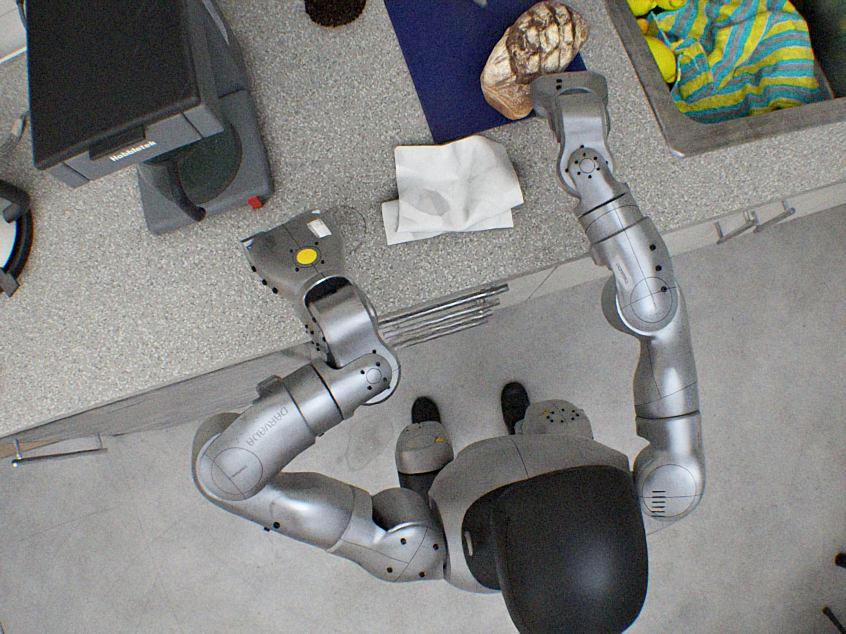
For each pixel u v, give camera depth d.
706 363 1.740
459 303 0.952
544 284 1.394
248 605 1.674
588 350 1.745
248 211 0.856
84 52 0.548
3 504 1.700
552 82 0.667
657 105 0.867
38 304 0.845
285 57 0.880
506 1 0.886
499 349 1.747
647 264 0.592
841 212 1.787
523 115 0.822
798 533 1.684
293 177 0.861
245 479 0.520
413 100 0.872
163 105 0.540
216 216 0.856
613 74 0.876
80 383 0.832
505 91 0.785
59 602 1.669
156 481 1.711
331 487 0.572
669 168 0.861
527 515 0.430
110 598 1.673
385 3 0.886
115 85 0.543
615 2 0.887
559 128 0.612
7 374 0.834
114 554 1.688
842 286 1.762
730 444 1.715
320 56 0.880
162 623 1.666
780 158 0.863
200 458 0.514
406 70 0.877
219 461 0.511
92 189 0.862
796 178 0.860
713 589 1.671
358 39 0.883
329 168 0.862
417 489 1.017
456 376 1.740
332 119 0.869
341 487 0.581
